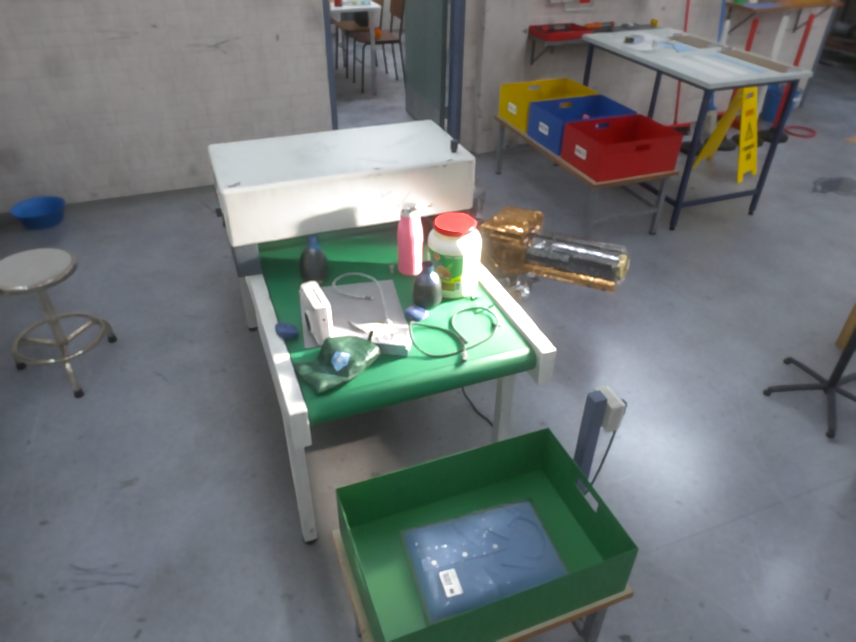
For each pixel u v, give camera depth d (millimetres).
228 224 1765
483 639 1303
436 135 2079
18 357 2464
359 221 1908
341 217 1879
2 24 3334
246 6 3699
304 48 3941
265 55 3882
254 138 4135
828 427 2402
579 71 4730
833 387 2526
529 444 1626
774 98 5271
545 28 4378
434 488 1583
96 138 3796
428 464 1522
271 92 4015
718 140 4505
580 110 3939
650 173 3418
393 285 1884
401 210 1829
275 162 1874
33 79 3518
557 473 1621
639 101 5077
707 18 4879
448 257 1738
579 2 4404
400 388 1539
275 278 1915
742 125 4197
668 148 3367
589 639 1560
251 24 3760
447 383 1578
